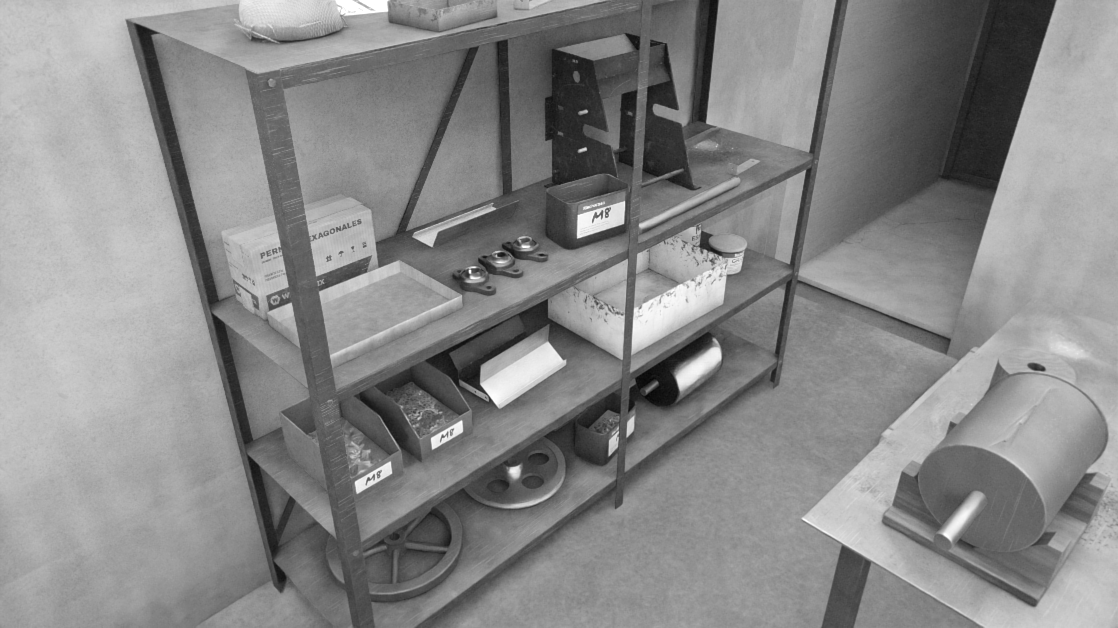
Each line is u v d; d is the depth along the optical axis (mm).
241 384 1903
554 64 2126
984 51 4174
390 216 2025
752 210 3301
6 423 1574
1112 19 2379
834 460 2604
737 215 3231
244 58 1237
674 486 2501
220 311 1721
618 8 1643
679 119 2723
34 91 1404
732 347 2925
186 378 1799
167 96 1554
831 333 3226
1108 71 2429
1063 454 1164
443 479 1845
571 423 2563
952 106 4264
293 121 1750
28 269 1499
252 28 1305
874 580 2207
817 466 2580
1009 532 1159
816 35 3043
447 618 2097
